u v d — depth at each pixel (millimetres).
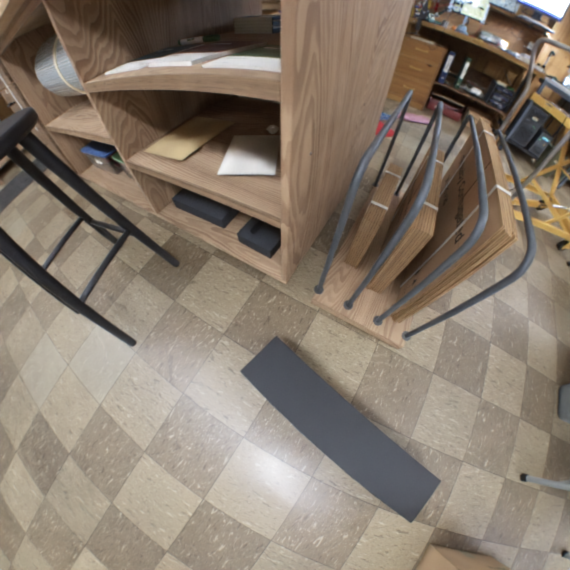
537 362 623
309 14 147
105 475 471
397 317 651
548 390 566
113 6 255
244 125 620
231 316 724
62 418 533
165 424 563
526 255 260
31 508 361
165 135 610
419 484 404
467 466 488
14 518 321
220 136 588
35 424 506
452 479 476
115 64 359
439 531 402
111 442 521
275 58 256
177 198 753
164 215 774
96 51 302
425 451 526
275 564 386
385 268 604
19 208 1041
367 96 463
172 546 393
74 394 576
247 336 694
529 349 651
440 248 512
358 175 330
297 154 304
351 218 925
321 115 302
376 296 717
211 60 279
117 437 531
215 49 305
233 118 648
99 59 321
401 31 424
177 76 246
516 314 723
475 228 284
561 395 534
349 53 260
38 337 656
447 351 666
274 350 568
